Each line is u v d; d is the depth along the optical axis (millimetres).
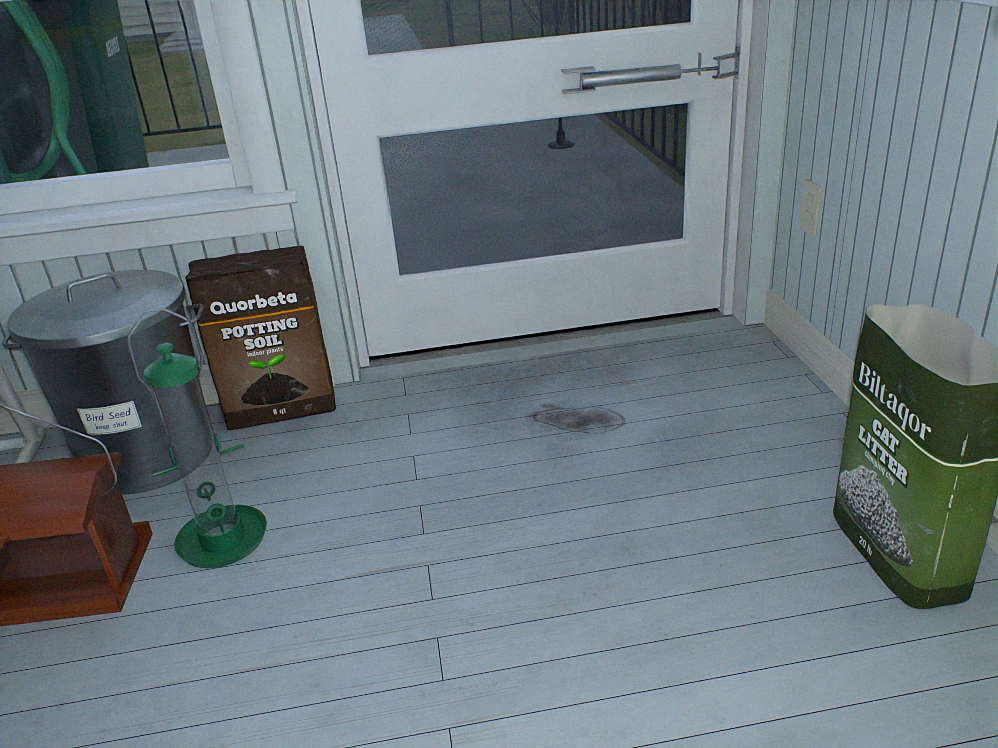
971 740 1086
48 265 1769
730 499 1539
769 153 1911
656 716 1151
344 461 1733
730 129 1975
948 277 1399
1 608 1383
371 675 1248
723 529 1470
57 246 1742
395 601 1376
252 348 1784
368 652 1287
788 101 1850
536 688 1206
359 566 1455
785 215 1939
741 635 1263
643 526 1492
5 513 1298
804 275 1891
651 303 2155
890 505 1272
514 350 2099
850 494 1392
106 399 1567
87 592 1431
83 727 1204
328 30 1728
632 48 1844
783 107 1864
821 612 1290
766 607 1307
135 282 1658
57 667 1306
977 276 1330
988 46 1235
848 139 1637
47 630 1377
